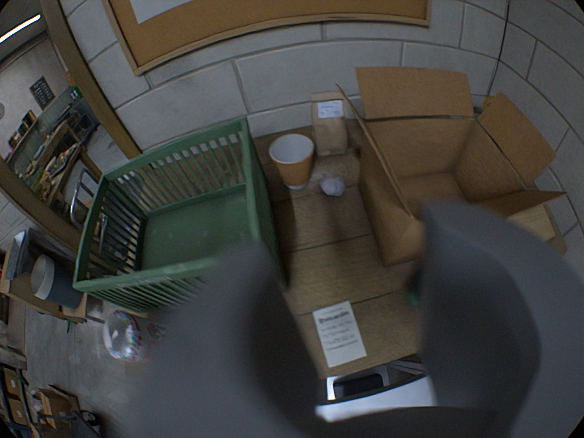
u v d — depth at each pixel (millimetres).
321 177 607
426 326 70
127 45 365
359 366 360
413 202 524
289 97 645
